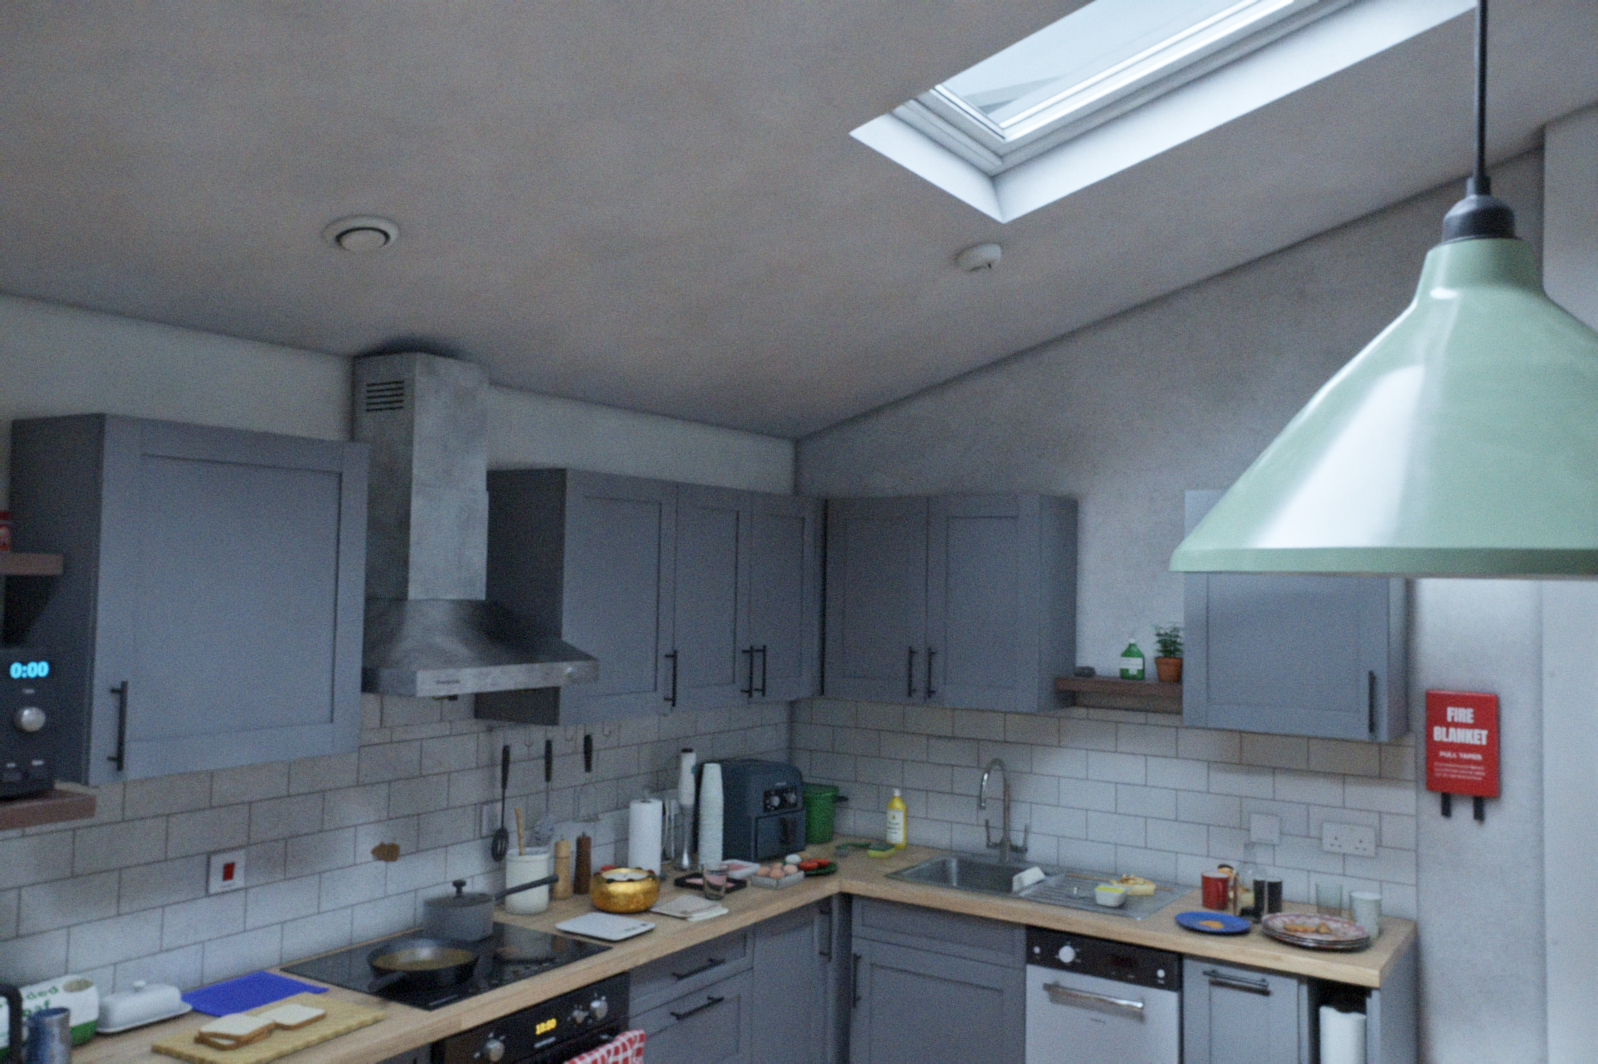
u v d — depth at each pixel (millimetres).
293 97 2215
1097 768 4353
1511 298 726
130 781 2580
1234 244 3971
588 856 3902
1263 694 3771
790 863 4226
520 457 3843
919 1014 4045
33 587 2598
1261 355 4133
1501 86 3274
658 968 3474
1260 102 3064
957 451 4696
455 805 3620
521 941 3368
